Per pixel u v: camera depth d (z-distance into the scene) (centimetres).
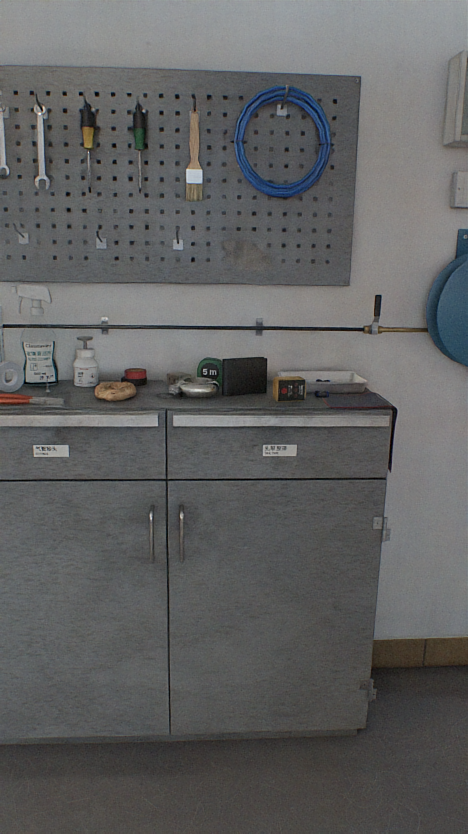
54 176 154.2
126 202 156.8
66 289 163.0
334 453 143.0
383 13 151.4
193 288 164.9
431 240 165.6
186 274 161.9
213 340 168.6
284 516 146.1
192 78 150.7
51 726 156.3
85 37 148.9
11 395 143.9
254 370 152.4
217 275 162.5
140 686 154.9
